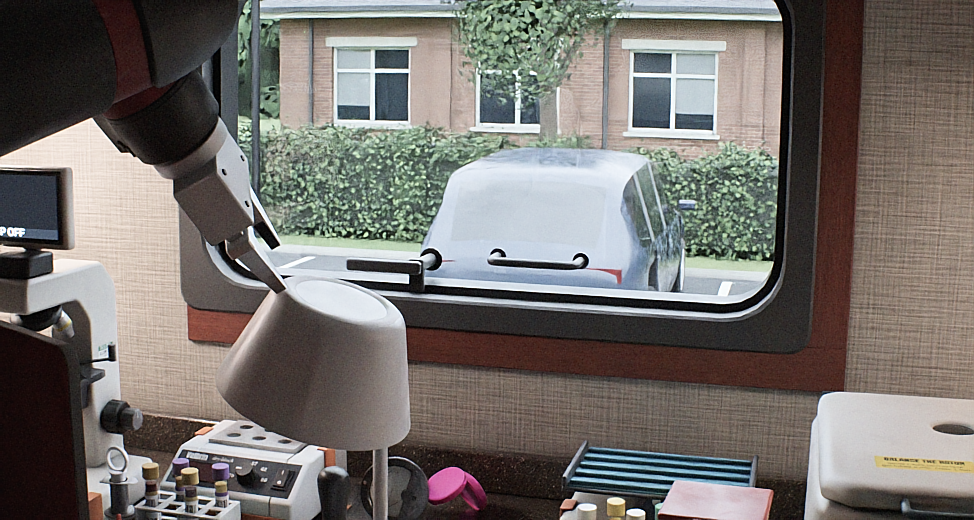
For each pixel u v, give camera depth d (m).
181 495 1.355
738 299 1.528
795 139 1.422
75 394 0.578
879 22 1.383
